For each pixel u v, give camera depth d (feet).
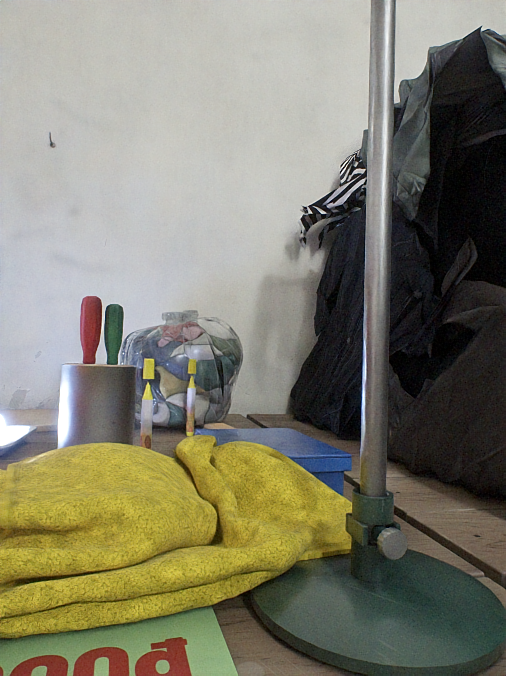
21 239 3.769
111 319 2.204
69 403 2.067
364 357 0.955
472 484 1.676
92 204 3.896
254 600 0.882
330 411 3.172
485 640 0.762
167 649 0.746
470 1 4.755
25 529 0.910
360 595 0.858
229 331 3.291
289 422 3.596
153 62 4.044
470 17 4.748
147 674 0.686
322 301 4.028
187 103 4.096
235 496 1.188
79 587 0.774
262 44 4.262
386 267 0.946
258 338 4.165
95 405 2.051
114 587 0.784
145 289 3.967
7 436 2.504
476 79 2.115
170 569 0.830
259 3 4.268
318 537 1.093
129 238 3.952
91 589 0.774
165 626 0.809
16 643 0.749
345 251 3.592
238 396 4.109
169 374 2.948
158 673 0.689
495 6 4.817
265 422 3.553
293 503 1.151
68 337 3.822
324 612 0.804
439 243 2.508
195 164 4.094
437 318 2.379
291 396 4.135
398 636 0.744
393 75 0.969
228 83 4.181
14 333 3.736
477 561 1.181
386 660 0.708
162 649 0.746
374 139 0.961
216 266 4.104
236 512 1.106
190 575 0.828
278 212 4.243
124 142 3.969
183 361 3.006
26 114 3.808
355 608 0.817
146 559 0.879
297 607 0.823
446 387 1.863
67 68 3.889
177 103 4.077
